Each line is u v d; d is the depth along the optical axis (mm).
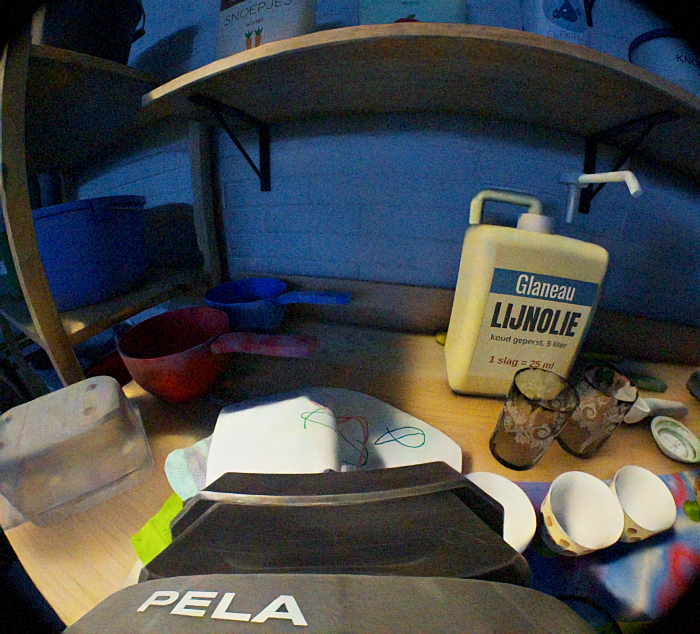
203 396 328
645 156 273
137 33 309
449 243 468
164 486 200
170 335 387
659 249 330
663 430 212
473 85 252
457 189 424
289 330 534
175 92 248
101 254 363
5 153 128
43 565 82
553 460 229
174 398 295
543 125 323
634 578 85
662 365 368
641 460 193
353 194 476
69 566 95
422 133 398
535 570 128
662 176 274
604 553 119
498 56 176
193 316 399
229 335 304
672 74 113
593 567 112
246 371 396
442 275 496
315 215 513
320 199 496
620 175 155
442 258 483
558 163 349
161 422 279
